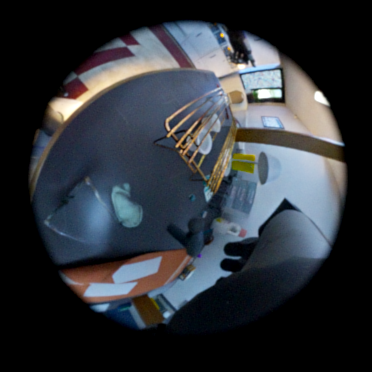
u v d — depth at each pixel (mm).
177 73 148
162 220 255
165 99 168
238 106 1855
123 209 159
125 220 165
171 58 551
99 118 79
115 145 124
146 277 217
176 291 429
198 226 170
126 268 150
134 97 112
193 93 227
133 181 172
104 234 119
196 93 237
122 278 128
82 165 79
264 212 566
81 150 71
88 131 72
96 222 106
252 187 625
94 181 104
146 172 192
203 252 655
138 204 189
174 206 283
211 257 588
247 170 596
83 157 78
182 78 170
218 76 1019
